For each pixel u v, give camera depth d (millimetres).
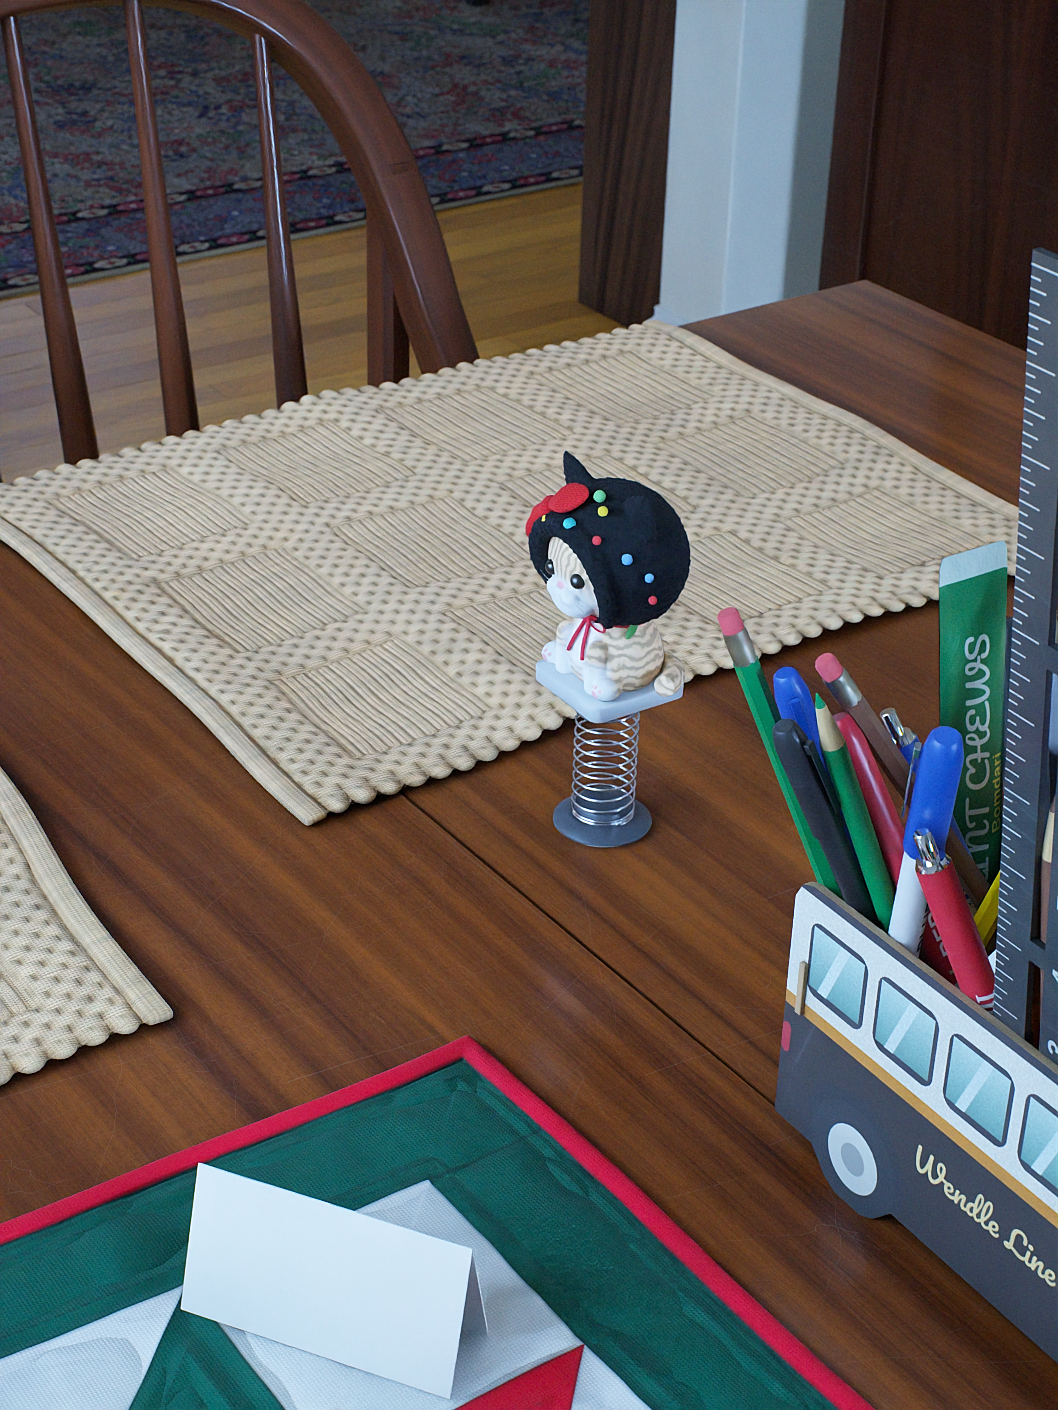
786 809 990
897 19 2685
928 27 2650
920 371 1401
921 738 1042
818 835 723
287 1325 719
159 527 1190
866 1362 726
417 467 1258
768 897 935
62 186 3894
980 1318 744
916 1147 745
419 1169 791
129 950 894
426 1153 798
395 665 1079
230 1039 851
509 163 4062
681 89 2877
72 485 1222
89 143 4090
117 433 3085
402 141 1570
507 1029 860
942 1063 723
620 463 1271
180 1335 725
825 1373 716
